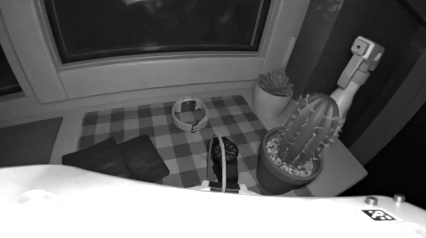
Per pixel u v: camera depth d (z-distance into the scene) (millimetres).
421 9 355
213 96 418
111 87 306
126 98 358
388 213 55
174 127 327
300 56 410
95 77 280
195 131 324
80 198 52
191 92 411
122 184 73
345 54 383
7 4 140
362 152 740
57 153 243
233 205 67
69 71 253
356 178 293
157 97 387
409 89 505
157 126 323
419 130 513
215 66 359
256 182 266
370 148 710
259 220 55
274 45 371
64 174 69
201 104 353
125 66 290
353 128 789
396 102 563
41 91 249
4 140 227
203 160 284
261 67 404
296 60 426
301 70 417
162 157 276
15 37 174
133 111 343
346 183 283
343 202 71
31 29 181
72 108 320
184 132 322
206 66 352
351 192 855
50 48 222
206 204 65
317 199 76
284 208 66
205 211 59
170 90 386
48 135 259
